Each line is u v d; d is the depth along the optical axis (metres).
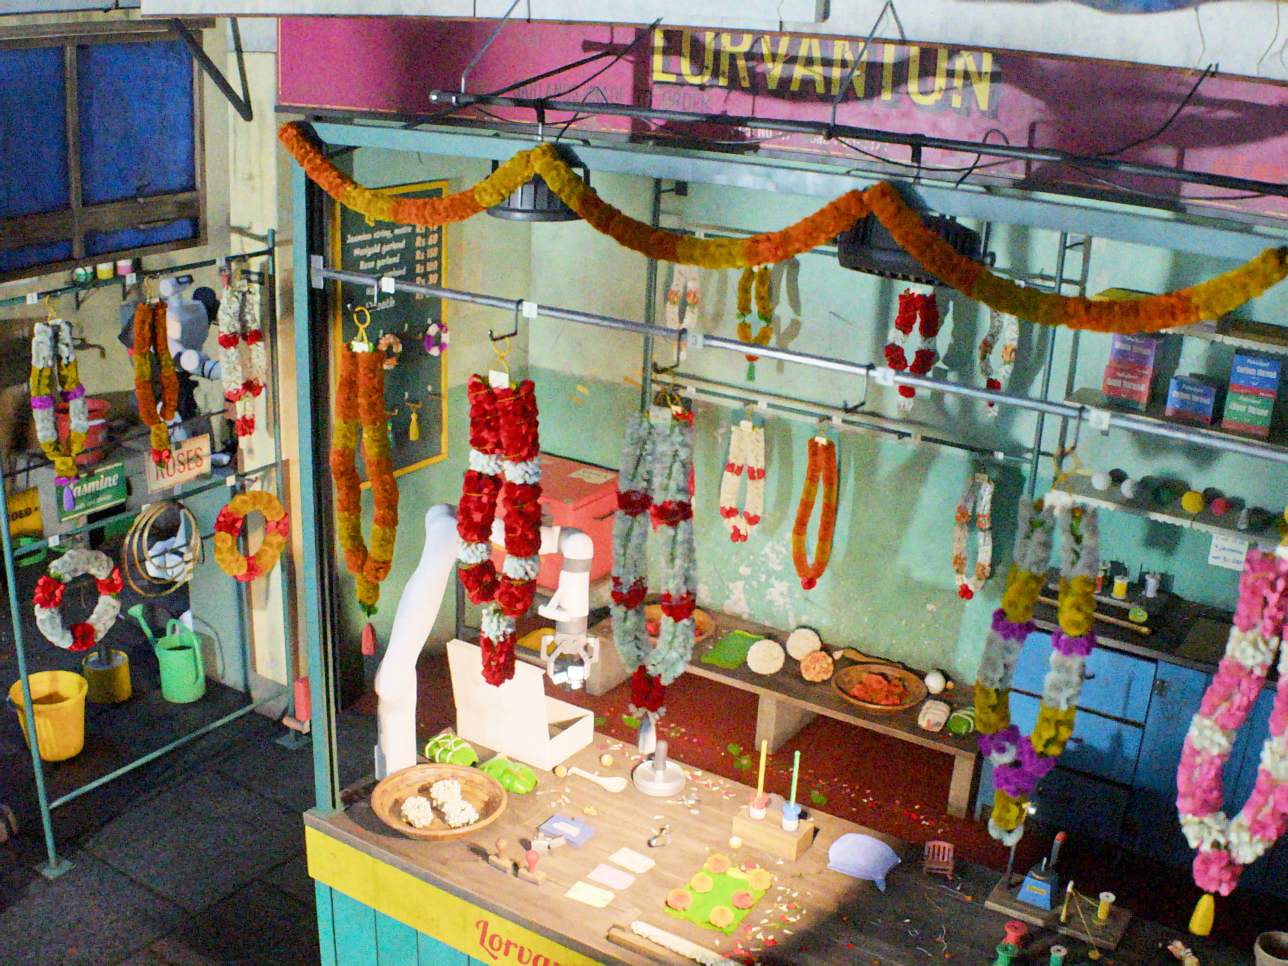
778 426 5.311
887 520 5.163
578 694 5.543
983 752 2.257
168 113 4.414
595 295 5.609
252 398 4.810
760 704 5.110
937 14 2.819
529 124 3.152
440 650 5.819
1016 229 4.597
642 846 3.286
